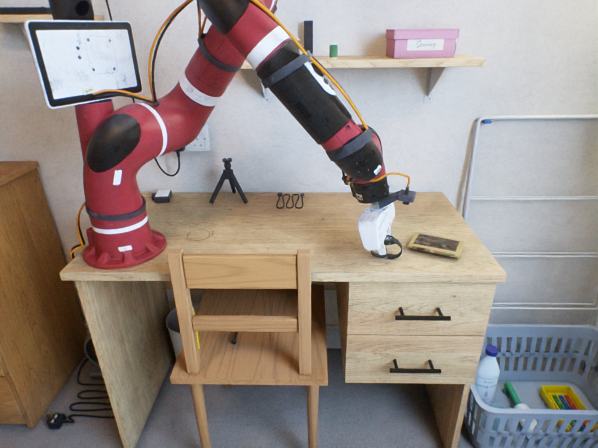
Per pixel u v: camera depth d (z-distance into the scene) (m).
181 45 1.317
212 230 1.228
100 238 1.045
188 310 1.015
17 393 1.397
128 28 0.978
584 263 1.626
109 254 1.055
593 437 1.296
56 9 0.845
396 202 1.408
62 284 1.639
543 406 1.535
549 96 1.358
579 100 1.362
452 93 1.361
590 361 1.569
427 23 1.274
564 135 1.412
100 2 1.270
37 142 1.466
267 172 1.494
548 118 1.363
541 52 1.302
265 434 1.444
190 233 1.212
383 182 0.968
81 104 0.925
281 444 1.409
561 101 1.364
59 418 1.483
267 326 1.037
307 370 1.091
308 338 1.044
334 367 1.722
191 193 1.504
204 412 1.243
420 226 1.239
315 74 0.765
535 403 1.547
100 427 1.478
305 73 0.753
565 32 1.276
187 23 1.289
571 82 1.338
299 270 0.957
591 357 1.566
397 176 1.489
